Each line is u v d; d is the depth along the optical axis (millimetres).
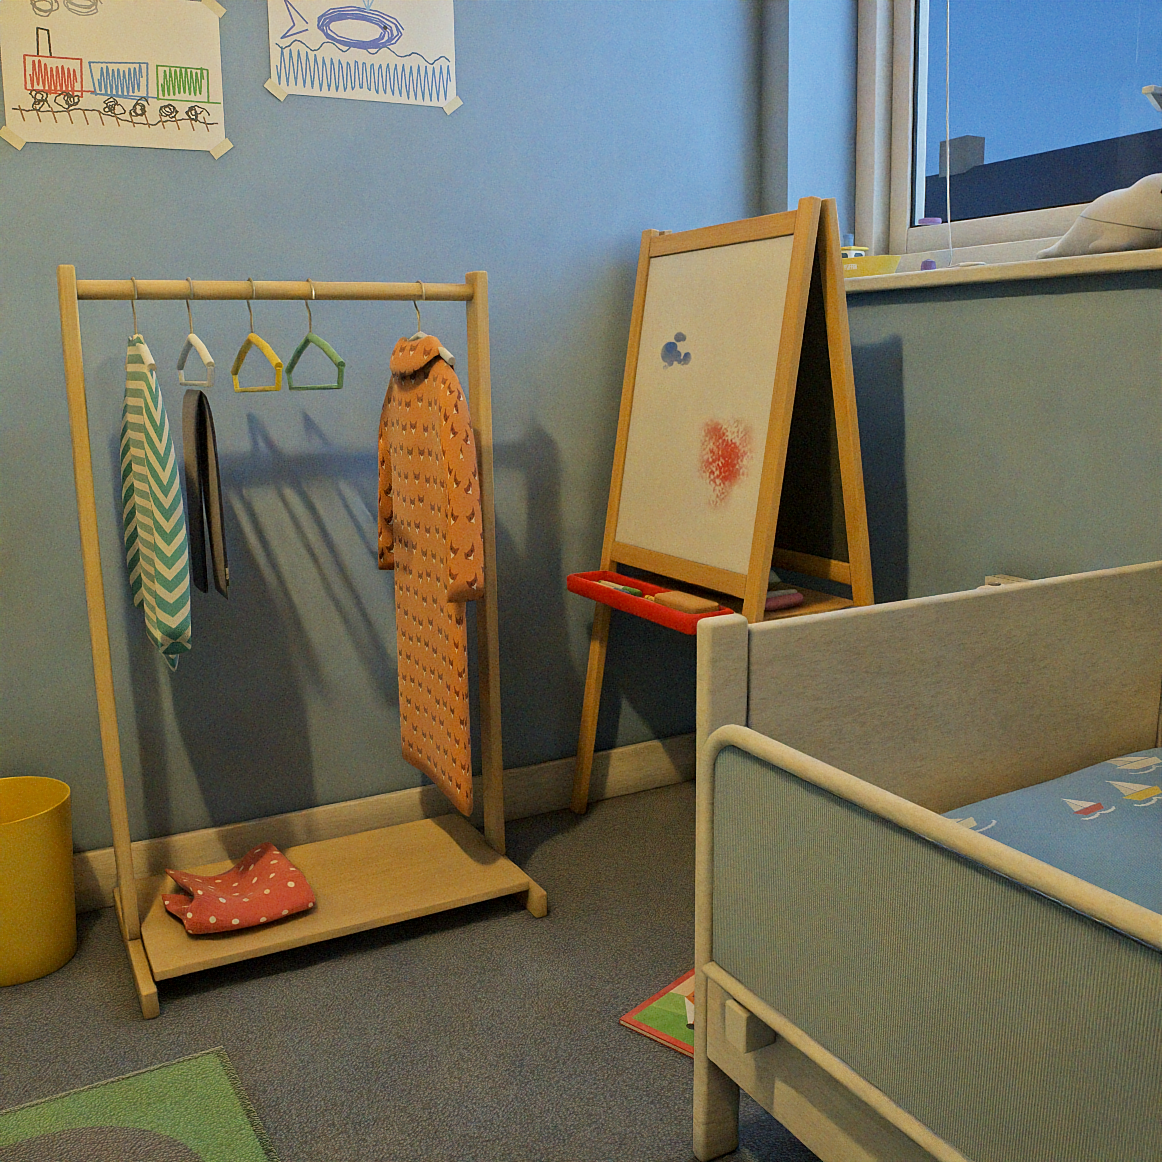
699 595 1834
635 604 1735
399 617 1760
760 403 1638
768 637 1064
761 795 933
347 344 1762
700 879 1019
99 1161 1138
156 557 1346
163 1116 1211
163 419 1334
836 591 2019
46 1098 1240
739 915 981
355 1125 1206
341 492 1796
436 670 1640
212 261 1644
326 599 1813
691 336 1803
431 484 1591
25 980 1490
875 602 1932
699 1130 1133
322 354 1745
